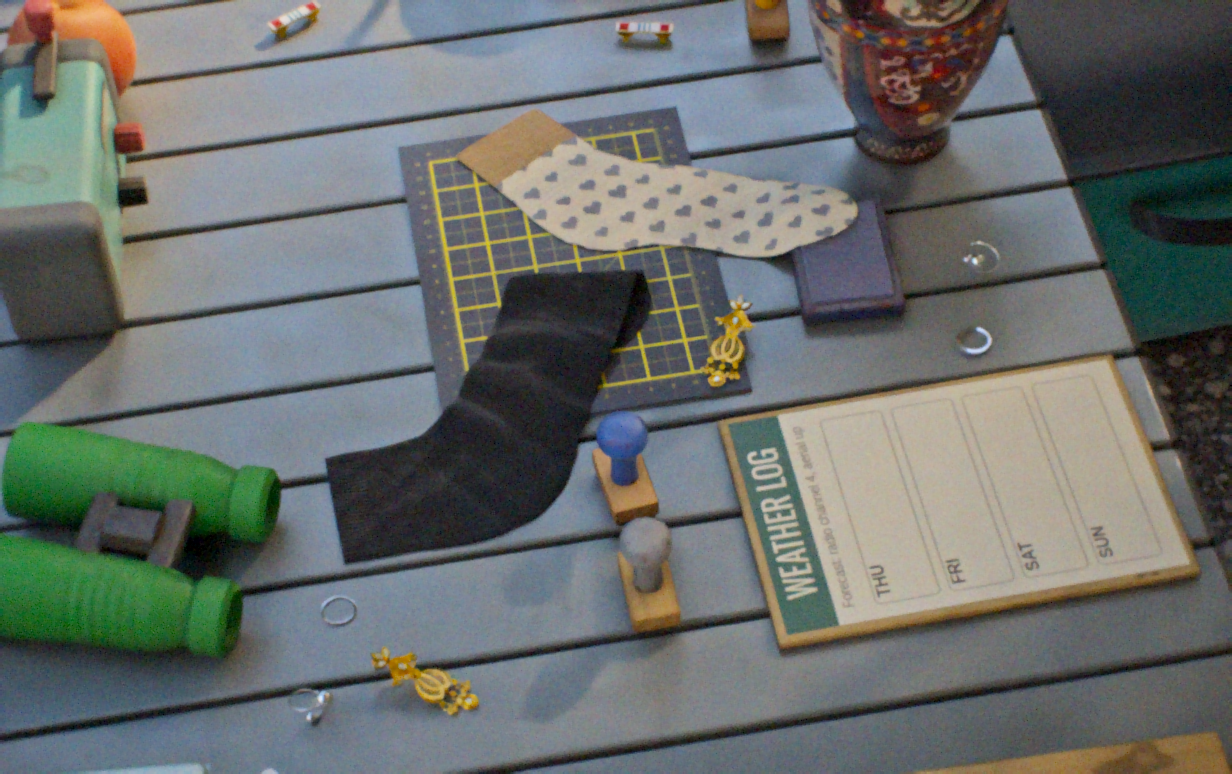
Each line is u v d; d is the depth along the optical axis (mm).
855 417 1537
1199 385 2502
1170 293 2471
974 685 1423
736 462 1520
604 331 1579
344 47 1768
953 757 1395
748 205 1654
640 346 1584
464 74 1746
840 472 1512
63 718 1435
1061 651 1434
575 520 1506
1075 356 1568
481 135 1705
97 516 1469
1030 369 1555
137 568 1439
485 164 1684
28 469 1482
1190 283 2466
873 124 1641
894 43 1560
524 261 1632
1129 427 1523
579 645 1456
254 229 1664
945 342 1579
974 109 1705
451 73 1747
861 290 1590
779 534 1485
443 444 1542
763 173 1676
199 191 1687
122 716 1437
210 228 1670
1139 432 1521
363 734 1420
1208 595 1454
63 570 1434
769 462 1518
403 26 1779
